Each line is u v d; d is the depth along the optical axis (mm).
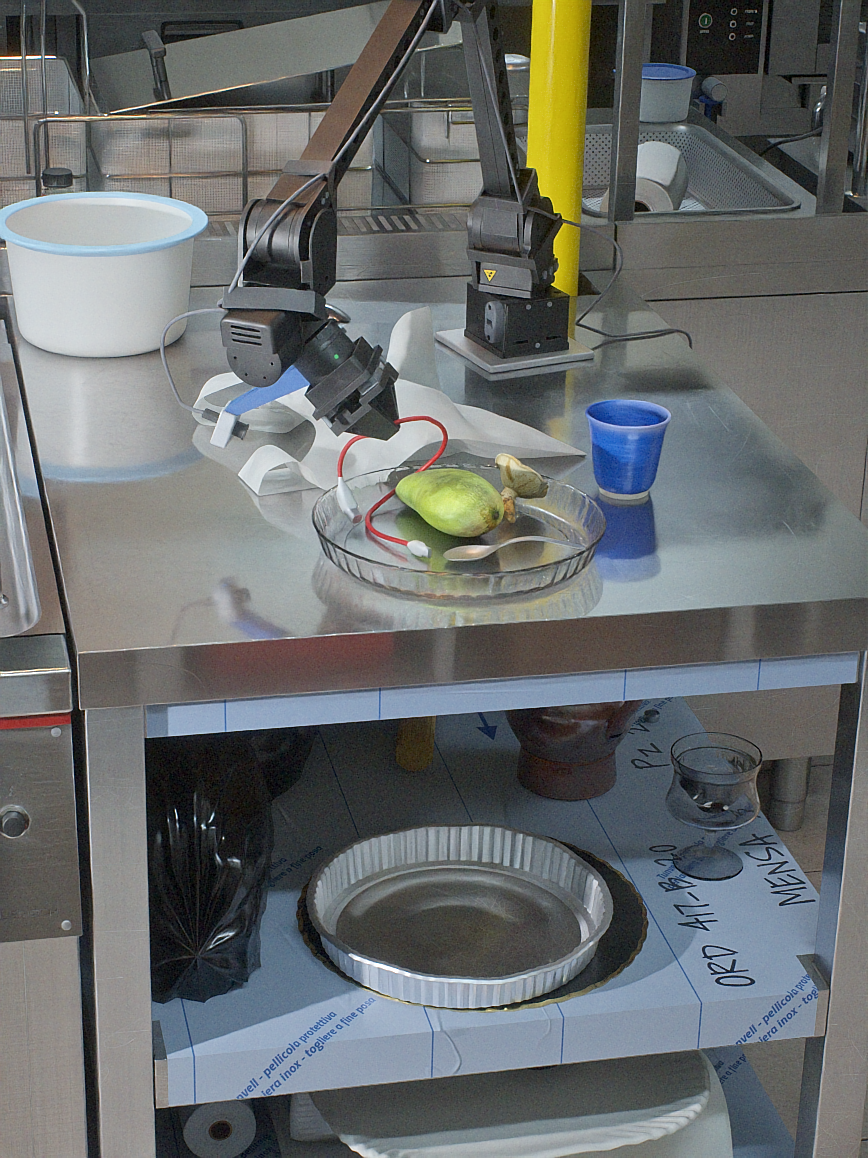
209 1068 2321
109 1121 2321
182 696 2155
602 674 2253
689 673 2272
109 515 2402
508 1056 2390
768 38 5184
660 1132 2484
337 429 2321
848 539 2389
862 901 2407
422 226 3200
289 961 2465
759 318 3287
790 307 3291
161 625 2172
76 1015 2300
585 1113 2554
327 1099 2543
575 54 3000
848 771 2356
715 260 3240
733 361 3304
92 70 3407
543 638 2209
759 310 3283
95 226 2972
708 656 2253
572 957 2402
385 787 2803
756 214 3482
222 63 3327
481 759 2871
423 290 3111
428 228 3155
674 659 2247
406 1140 2506
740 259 3247
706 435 2648
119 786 2182
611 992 2427
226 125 3225
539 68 3014
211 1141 2668
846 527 2417
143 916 2240
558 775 2773
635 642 2231
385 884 2599
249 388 2754
